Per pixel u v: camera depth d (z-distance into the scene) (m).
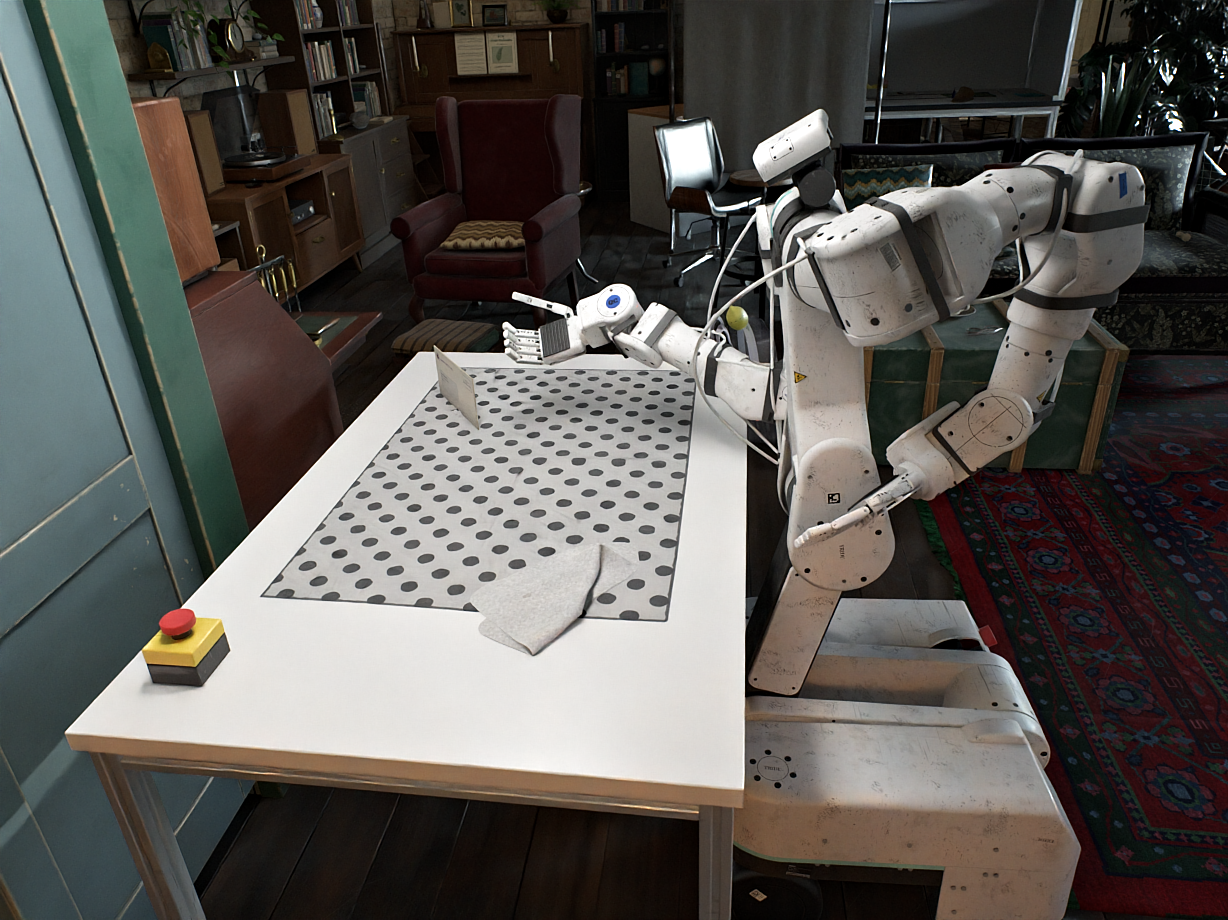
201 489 1.542
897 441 1.182
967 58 6.107
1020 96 5.668
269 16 4.966
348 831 1.775
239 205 4.126
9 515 1.177
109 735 1.024
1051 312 1.060
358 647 1.143
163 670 1.085
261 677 1.100
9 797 1.180
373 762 0.978
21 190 1.188
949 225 0.942
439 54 6.818
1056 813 1.317
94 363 1.327
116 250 1.327
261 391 1.772
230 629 1.188
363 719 1.027
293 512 1.458
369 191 5.703
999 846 1.354
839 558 1.318
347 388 3.849
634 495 1.459
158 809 1.132
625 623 1.162
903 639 1.658
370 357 4.180
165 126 1.554
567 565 1.282
